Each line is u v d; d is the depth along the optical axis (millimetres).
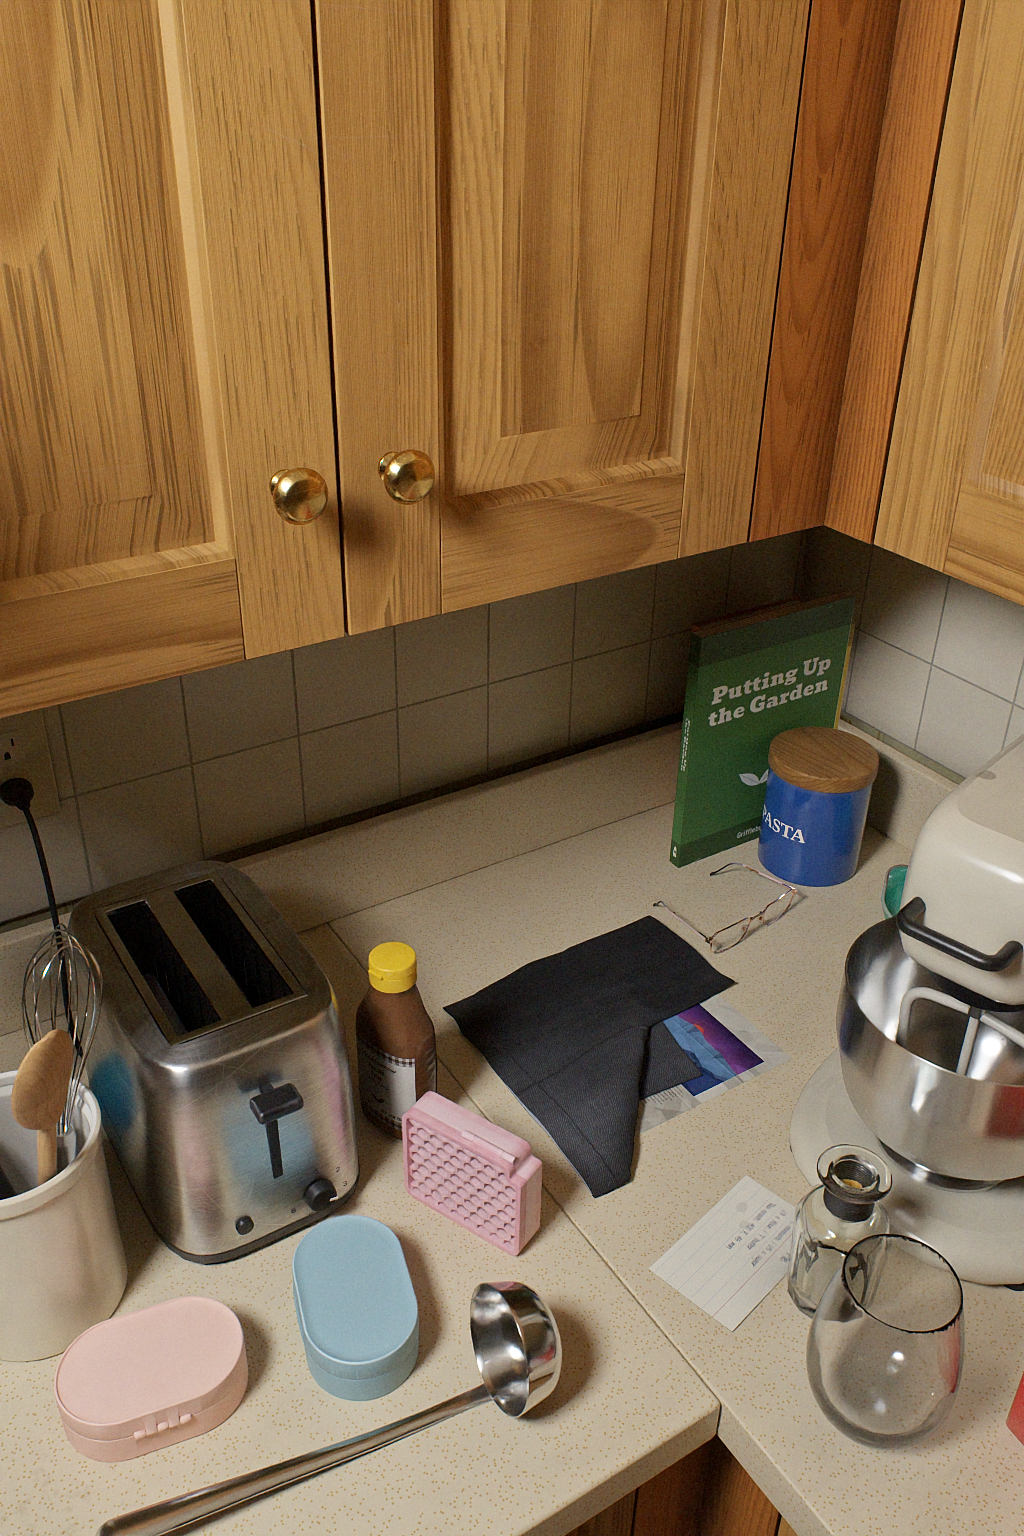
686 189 837
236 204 680
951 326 886
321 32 665
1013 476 885
